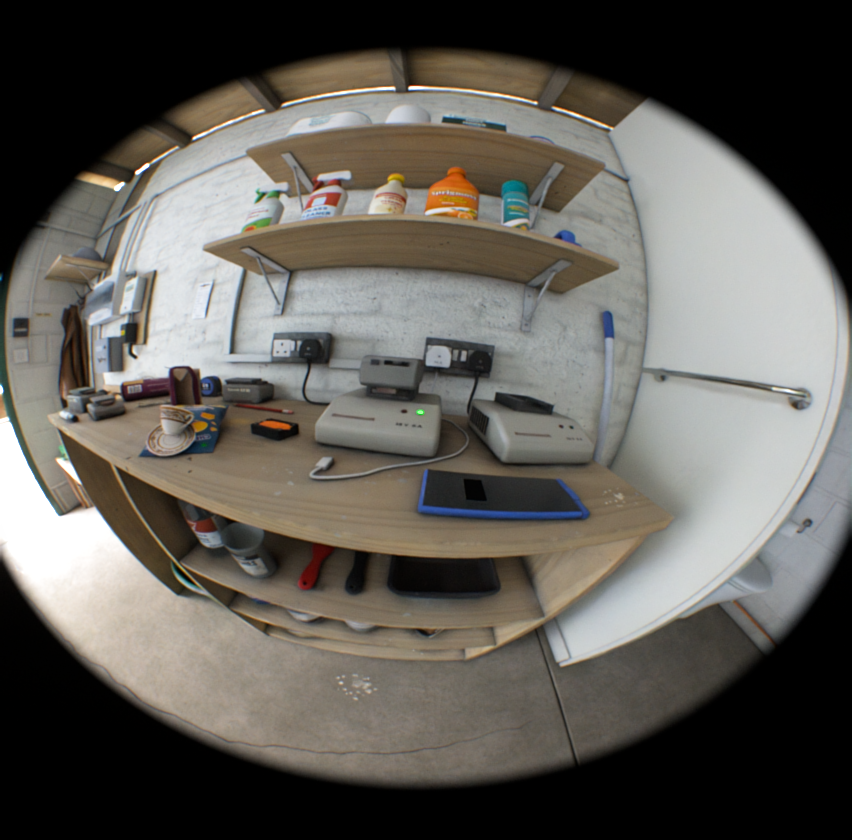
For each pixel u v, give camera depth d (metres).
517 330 0.500
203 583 0.267
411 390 0.333
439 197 0.256
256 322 0.491
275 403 0.482
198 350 0.507
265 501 0.153
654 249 0.330
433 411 0.307
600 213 0.346
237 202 0.333
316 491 0.183
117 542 0.441
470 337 0.510
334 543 0.142
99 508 0.239
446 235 0.281
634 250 0.379
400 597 0.301
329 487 0.193
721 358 0.240
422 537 0.143
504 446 0.272
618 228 0.357
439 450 0.313
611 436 0.579
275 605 0.367
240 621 0.421
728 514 0.184
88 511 0.460
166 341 0.492
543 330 0.495
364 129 0.131
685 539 0.261
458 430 0.418
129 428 0.204
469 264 0.395
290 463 0.224
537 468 0.275
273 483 0.181
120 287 0.346
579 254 0.249
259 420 0.349
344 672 0.329
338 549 0.406
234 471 0.184
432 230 0.268
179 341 0.496
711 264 0.183
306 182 0.290
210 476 0.164
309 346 0.458
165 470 0.147
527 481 0.221
